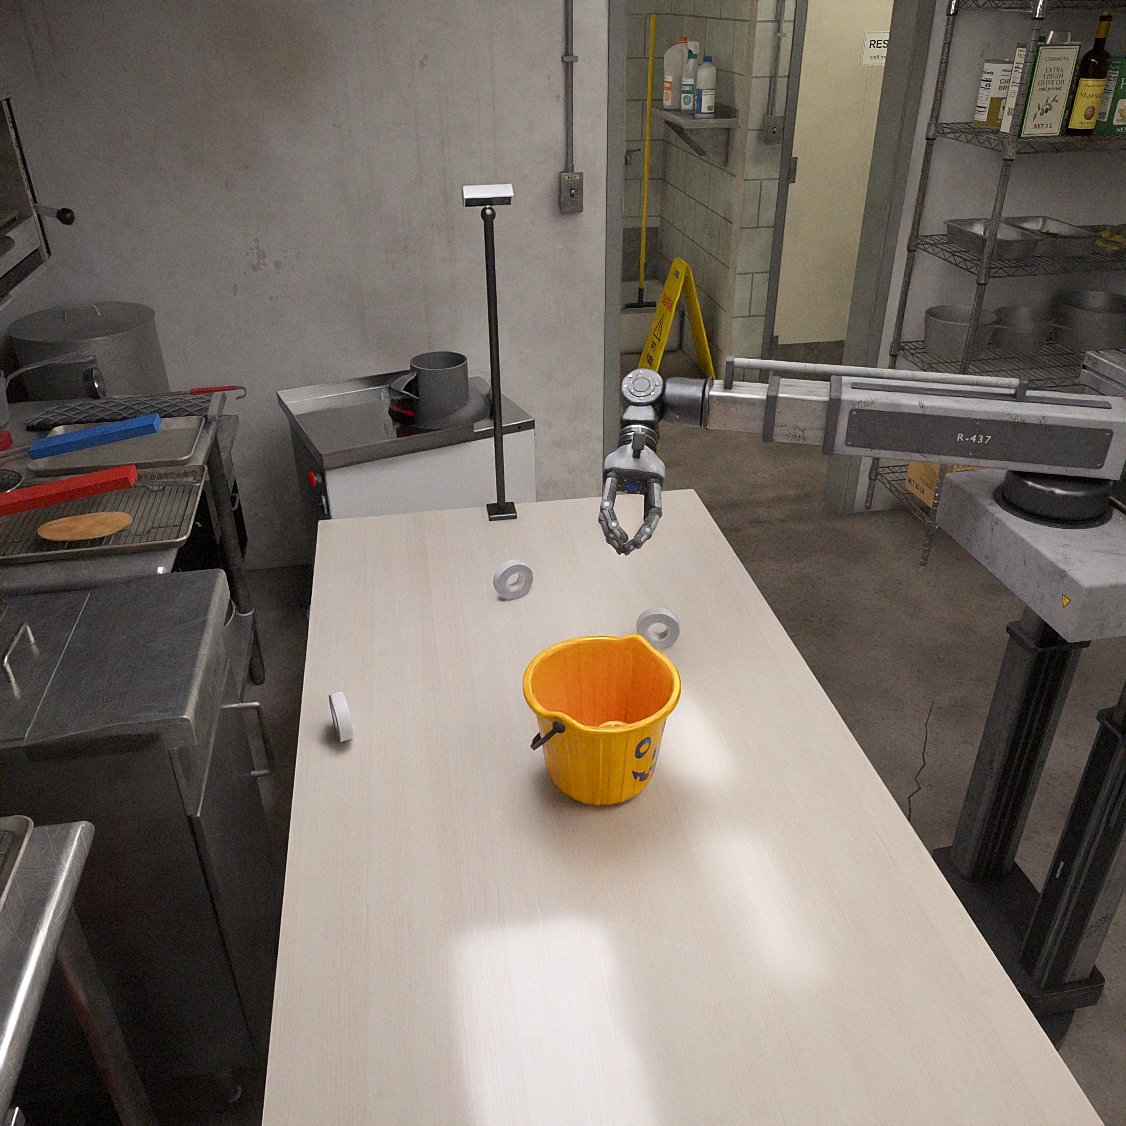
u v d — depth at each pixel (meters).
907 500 3.783
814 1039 1.039
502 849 1.271
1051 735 1.844
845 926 1.163
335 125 2.774
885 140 3.145
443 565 1.895
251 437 3.189
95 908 1.445
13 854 1.137
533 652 1.646
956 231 3.057
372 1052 1.030
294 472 3.277
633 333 5.328
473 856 1.261
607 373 3.289
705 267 4.925
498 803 1.342
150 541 1.740
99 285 2.875
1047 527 1.385
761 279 4.533
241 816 1.688
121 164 2.727
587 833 1.294
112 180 2.743
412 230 2.954
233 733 1.689
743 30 4.128
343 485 2.543
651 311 5.283
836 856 1.257
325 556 1.928
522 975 1.109
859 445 1.430
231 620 2.477
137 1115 1.390
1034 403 1.372
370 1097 0.988
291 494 3.315
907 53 2.967
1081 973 1.808
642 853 1.263
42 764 1.301
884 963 1.119
